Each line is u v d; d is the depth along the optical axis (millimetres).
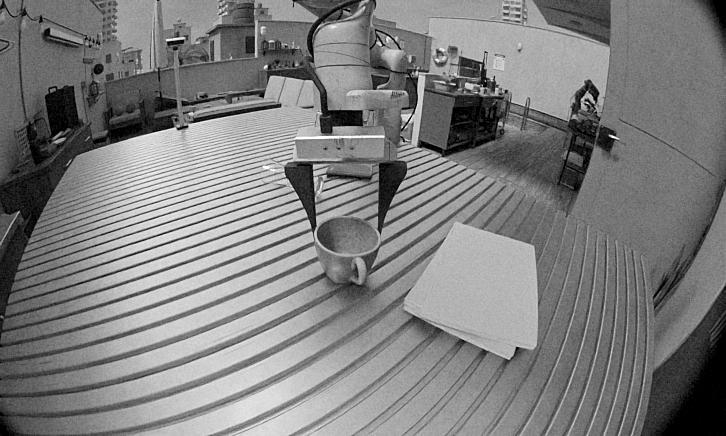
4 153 604
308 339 281
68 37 1442
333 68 286
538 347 241
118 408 140
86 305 244
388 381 229
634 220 764
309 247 451
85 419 95
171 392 189
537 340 242
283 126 1097
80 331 201
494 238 415
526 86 6550
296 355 259
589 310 258
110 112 3812
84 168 682
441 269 356
